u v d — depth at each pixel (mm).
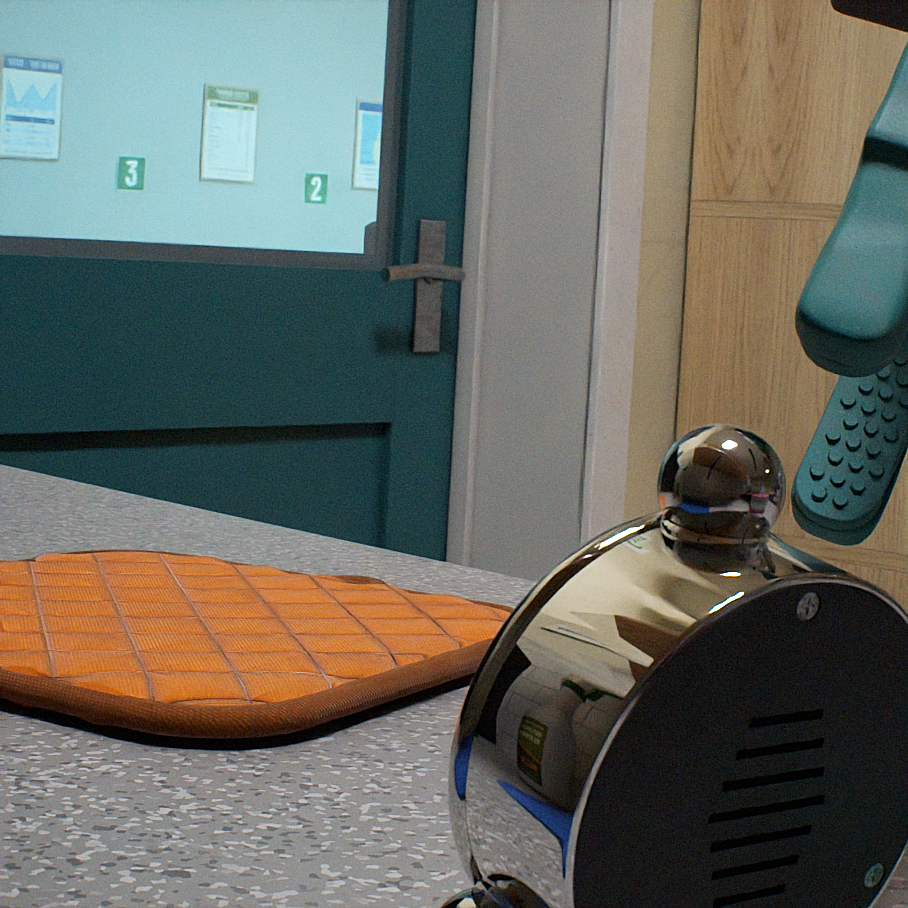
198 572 602
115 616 521
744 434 278
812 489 342
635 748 255
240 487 1924
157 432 1837
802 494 342
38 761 407
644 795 259
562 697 261
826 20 1902
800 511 344
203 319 1847
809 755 276
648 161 2006
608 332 1965
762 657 264
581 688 259
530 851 262
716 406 2025
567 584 275
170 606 541
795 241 1943
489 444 2100
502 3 2062
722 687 261
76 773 400
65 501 834
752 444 277
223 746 431
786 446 1961
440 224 2068
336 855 356
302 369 1950
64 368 1731
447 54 2053
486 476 2105
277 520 1966
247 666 468
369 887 338
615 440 1994
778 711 269
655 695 254
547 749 260
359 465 2045
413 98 2022
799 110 1932
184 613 532
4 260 1669
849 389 351
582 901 258
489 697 273
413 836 371
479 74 2075
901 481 1861
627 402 2002
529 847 262
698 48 2050
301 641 503
